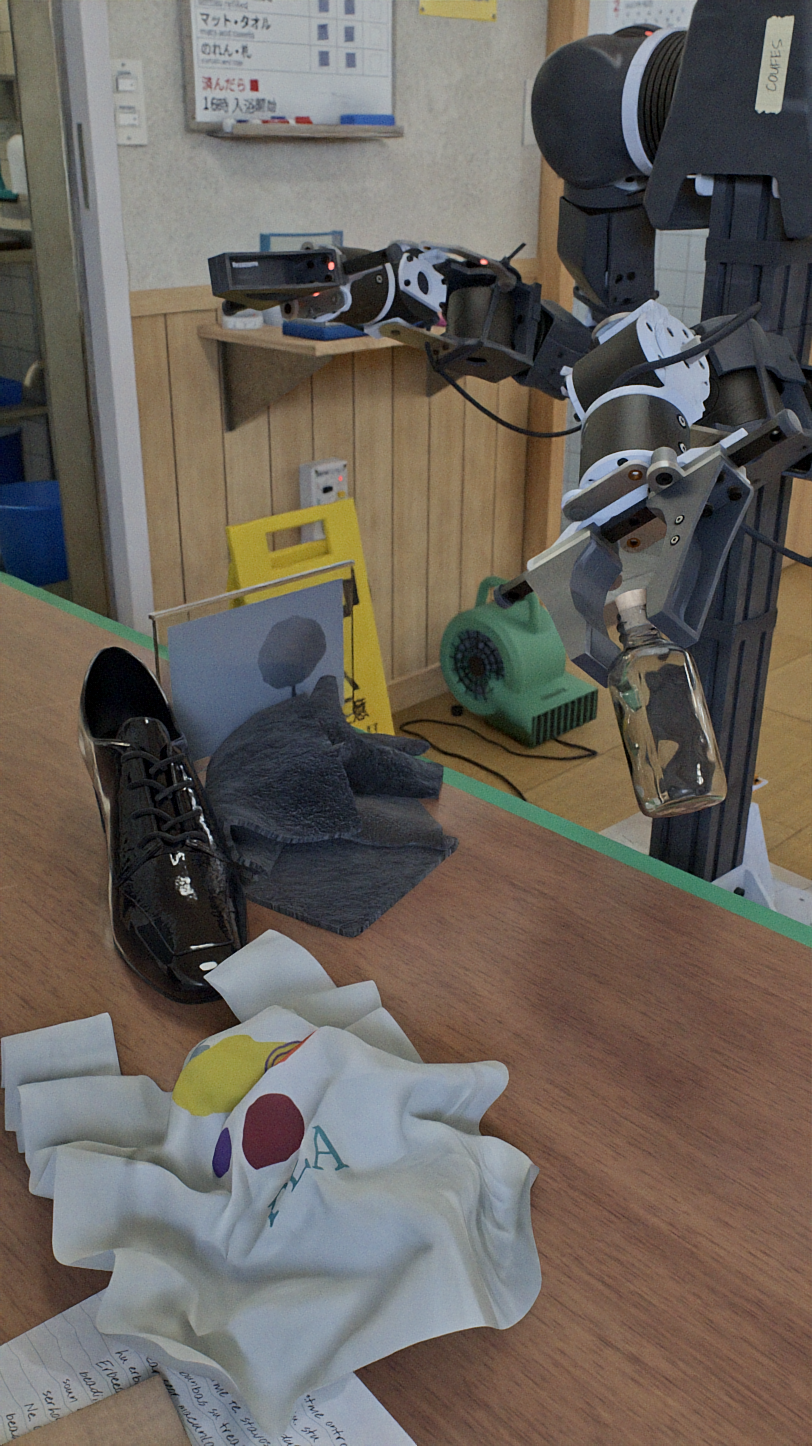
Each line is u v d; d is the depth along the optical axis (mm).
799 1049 634
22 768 916
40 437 3721
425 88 2362
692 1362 471
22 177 3205
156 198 2045
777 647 3185
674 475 591
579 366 692
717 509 598
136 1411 447
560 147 1003
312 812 792
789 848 2274
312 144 2223
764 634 1055
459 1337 481
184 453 2228
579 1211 538
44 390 3565
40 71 1903
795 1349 476
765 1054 631
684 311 3834
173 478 2227
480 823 844
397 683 2789
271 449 2360
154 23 1955
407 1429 446
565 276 2683
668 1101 600
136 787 706
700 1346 477
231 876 716
